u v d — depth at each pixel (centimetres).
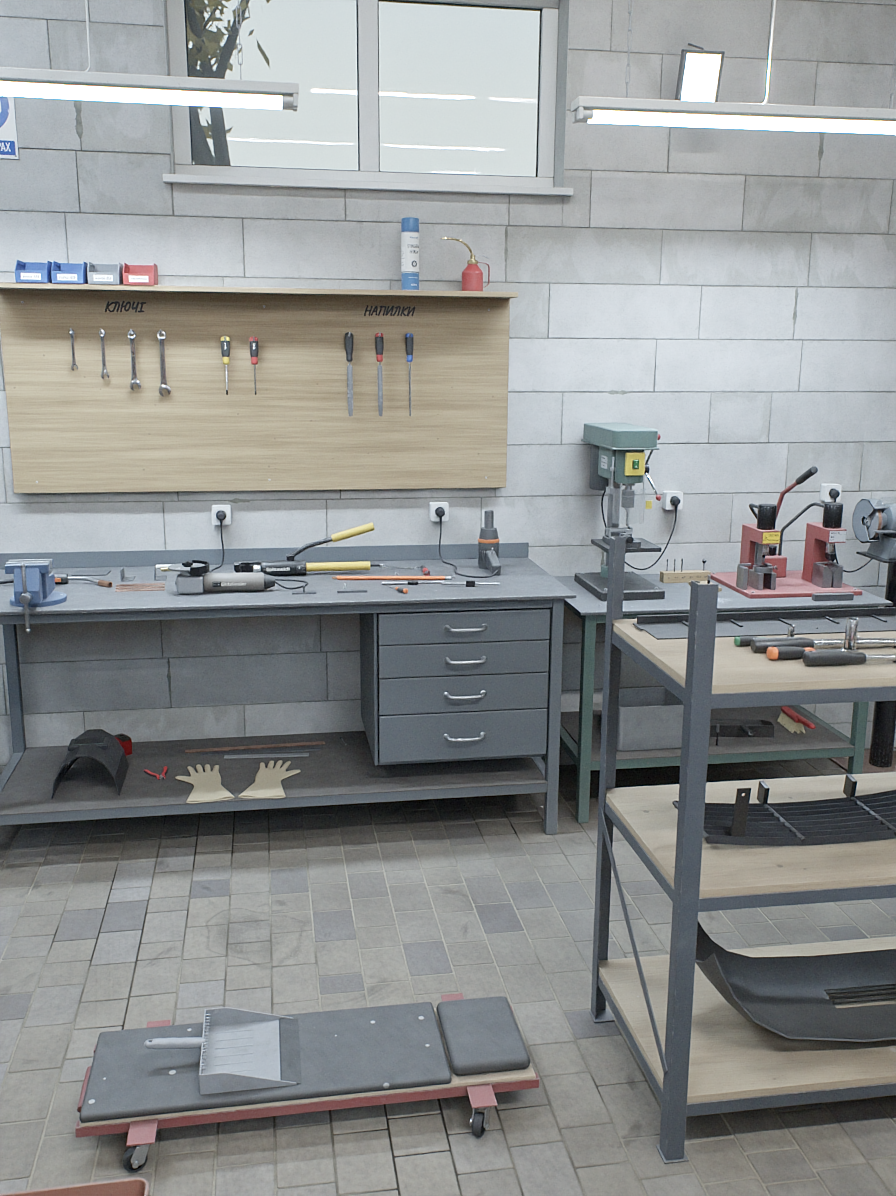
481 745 382.2
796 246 427.8
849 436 448.9
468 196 403.5
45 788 379.7
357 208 398.0
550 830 392.7
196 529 414.0
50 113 375.1
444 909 340.5
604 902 281.5
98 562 409.4
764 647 234.9
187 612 354.2
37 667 415.6
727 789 274.2
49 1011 287.4
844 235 430.0
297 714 436.5
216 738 429.2
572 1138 242.5
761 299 430.2
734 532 450.0
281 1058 249.7
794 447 446.0
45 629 412.9
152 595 364.2
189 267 393.1
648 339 426.4
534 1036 278.1
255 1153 237.5
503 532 433.9
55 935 324.6
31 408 391.4
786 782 279.1
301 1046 255.2
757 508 413.8
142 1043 256.1
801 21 409.4
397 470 417.7
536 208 408.4
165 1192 226.6
